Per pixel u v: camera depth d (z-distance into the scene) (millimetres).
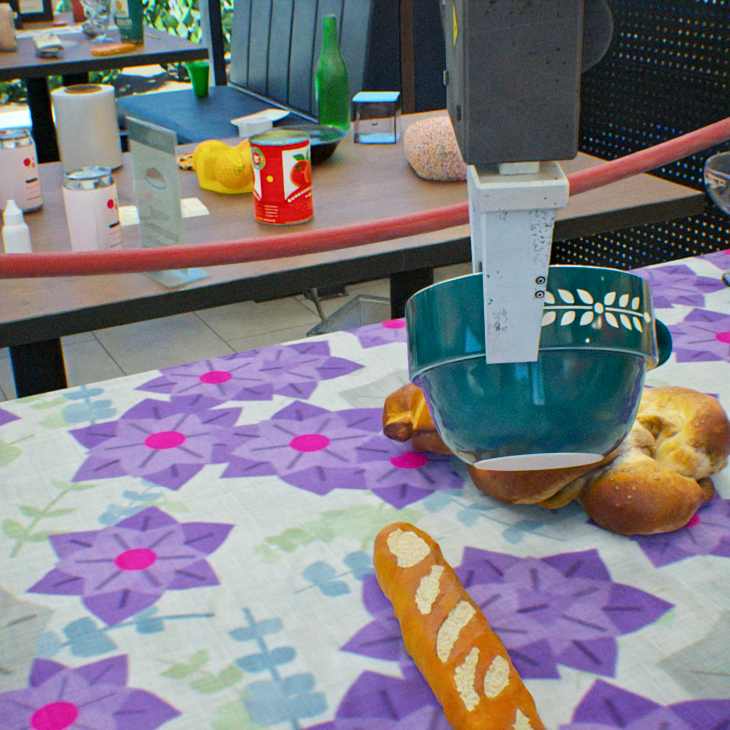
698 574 655
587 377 533
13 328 1379
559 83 448
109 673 592
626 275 546
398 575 624
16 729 556
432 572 621
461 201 1774
